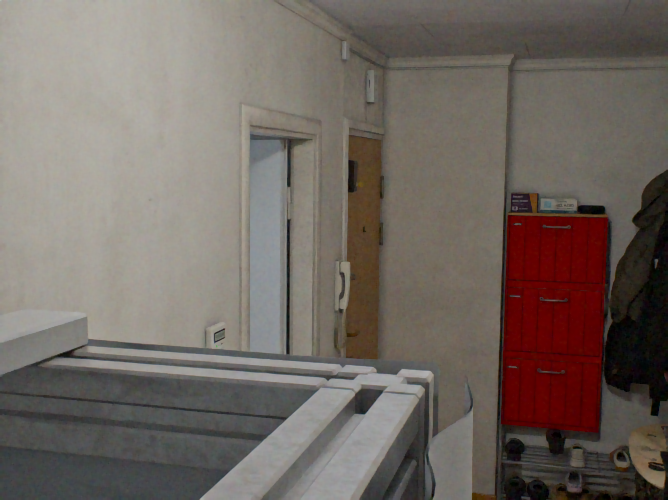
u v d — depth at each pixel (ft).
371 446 0.851
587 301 14.590
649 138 14.623
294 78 9.843
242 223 8.329
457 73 14.694
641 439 11.374
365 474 0.774
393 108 15.055
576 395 14.789
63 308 5.419
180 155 6.990
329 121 11.375
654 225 13.775
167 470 1.338
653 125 14.586
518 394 15.062
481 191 14.773
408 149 15.051
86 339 1.306
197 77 7.256
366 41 13.074
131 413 1.193
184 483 1.332
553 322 14.779
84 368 1.175
